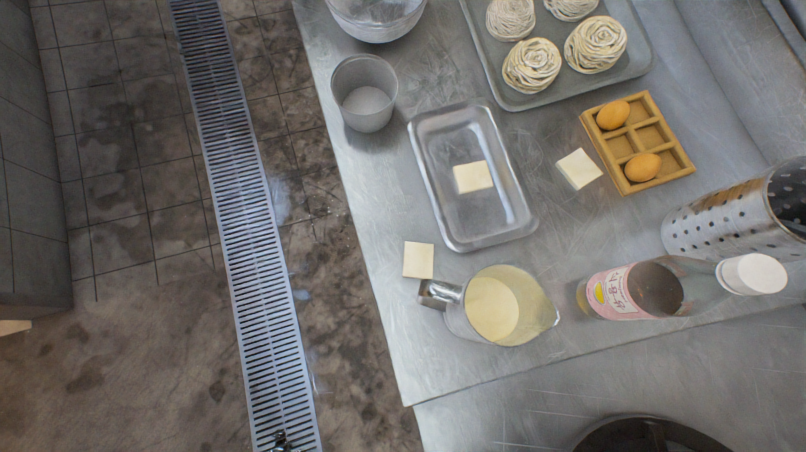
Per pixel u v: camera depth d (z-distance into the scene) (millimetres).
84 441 1364
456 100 728
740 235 534
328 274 1498
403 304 630
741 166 690
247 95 1699
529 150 701
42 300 1363
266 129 1658
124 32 1767
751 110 692
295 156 1627
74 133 1646
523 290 468
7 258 1300
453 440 626
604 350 662
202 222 1553
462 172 673
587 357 659
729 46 701
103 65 1726
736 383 652
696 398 646
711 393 648
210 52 1758
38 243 1415
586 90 705
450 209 669
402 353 611
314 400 1385
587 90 705
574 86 729
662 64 742
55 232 1493
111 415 1381
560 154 699
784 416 642
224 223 1551
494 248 654
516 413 636
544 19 766
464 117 699
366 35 698
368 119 655
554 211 671
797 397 649
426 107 724
